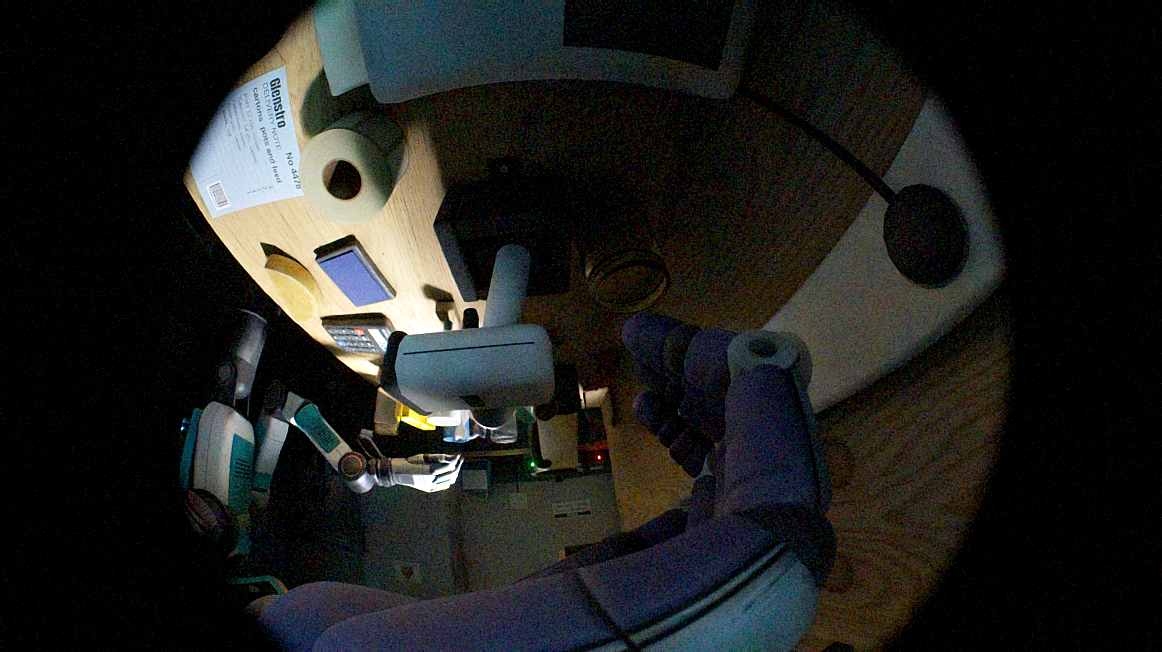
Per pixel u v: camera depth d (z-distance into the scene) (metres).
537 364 0.170
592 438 1.466
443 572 0.972
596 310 0.462
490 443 1.517
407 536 1.036
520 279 0.230
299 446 1.223
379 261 0.292
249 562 0.650
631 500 0.614
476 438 1.523
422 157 0.200
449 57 0.071
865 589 0.062
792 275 0.148
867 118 0.061
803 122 0.078
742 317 0.208
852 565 0.079
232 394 0.254
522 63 0.081
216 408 0.203
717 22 0.062
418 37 0.057
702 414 0.084
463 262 0.243
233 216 0.141
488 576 1.128
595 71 0.090
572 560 0.067
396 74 0.069
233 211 0.136
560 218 0.219
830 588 0.088
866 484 0.088
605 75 0.092
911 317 0.056
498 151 0.215
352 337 0.390
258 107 0.073
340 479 1.257
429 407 0.190
